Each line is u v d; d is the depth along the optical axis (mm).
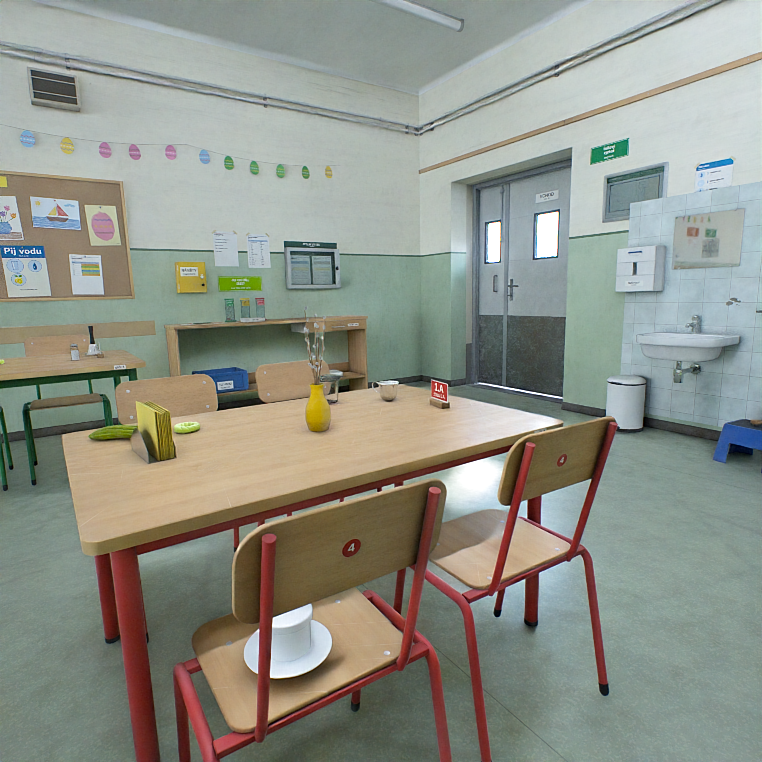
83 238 3810
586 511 1162
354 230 5100
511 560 1192
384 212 5270
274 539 609
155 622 1598
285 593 677
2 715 1253
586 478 1137
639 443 3297
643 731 1161
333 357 5152
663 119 3353
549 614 1587
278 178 4596
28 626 1594
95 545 789
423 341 5730
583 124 3826
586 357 4032
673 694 1264
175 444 1300
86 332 3903
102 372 2405
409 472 1190
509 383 5198
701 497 2433
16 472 3047
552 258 4599
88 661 1433
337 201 4954
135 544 819
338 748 1138
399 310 5537
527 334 4933
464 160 4886
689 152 3247
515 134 4355
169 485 1015
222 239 4386
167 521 851
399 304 5527
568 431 1027
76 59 3618
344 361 5231
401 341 5606
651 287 3400
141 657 889
